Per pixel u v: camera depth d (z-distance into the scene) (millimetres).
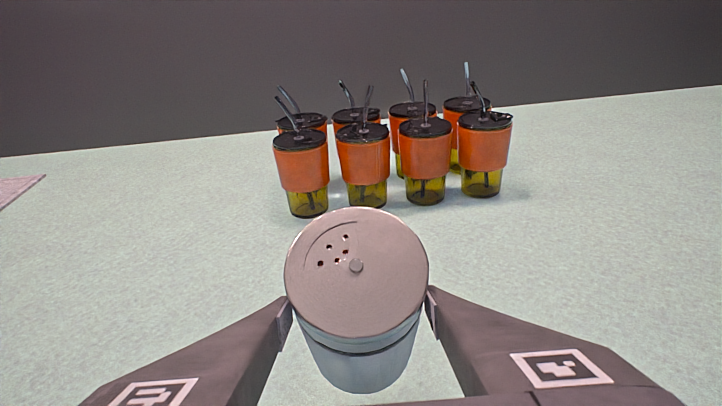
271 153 747
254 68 796
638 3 818
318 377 332
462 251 461
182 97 806
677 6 828
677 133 702
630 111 809
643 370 318
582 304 381
